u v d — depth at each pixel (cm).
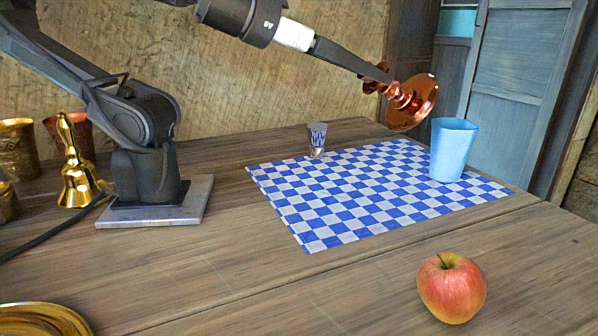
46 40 46.0
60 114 47.9
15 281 37.6
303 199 53.4
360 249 42.5
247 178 60.3
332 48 39.4
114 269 39.4
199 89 77.1
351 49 88.6
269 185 57.7
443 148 55.0
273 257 41.2
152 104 45.6
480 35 171.8
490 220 48.1
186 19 70.6
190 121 79.1
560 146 150.9
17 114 65.2
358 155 69.3
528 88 156.2
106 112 43.5
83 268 39.5
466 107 187.2
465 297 29.3
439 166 56.9
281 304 34.6
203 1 36.3
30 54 44.4
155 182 48.4
